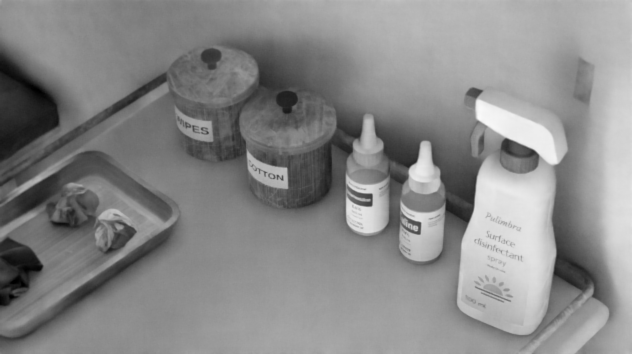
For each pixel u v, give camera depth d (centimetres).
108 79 170.4
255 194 131.4
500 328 119.5
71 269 124.9
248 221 129.6
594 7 105.3
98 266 125.1
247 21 140.9
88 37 167.5
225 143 133.8
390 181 133.4
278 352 118.1
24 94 179.4
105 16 161.3
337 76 135.7
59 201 126.0
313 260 125.9
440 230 122.9
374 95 133.3
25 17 176.6
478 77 120.7
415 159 135.0
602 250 122.9
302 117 125.6
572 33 108.9
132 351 118.4
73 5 165.3
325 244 127.3
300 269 125.1
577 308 117.2
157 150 137.2
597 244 122.9
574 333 119.5
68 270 124.8
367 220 126.2
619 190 116.4
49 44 176.3
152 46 157.8
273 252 126.7
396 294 122.8
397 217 129.8
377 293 122.9
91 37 166.9
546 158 104.3
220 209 130.9
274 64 142.3
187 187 133.2
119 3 157.1
